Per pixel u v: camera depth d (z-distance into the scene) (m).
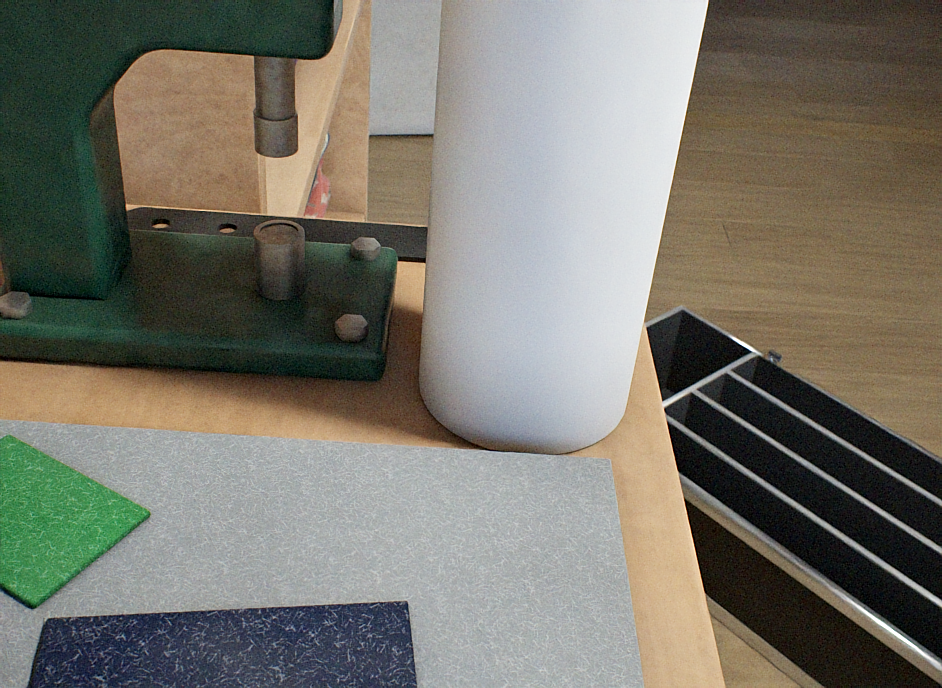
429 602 0.345
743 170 2.734
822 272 2.336
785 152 2.845
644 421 0.449
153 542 0.358
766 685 1.423
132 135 0.602
